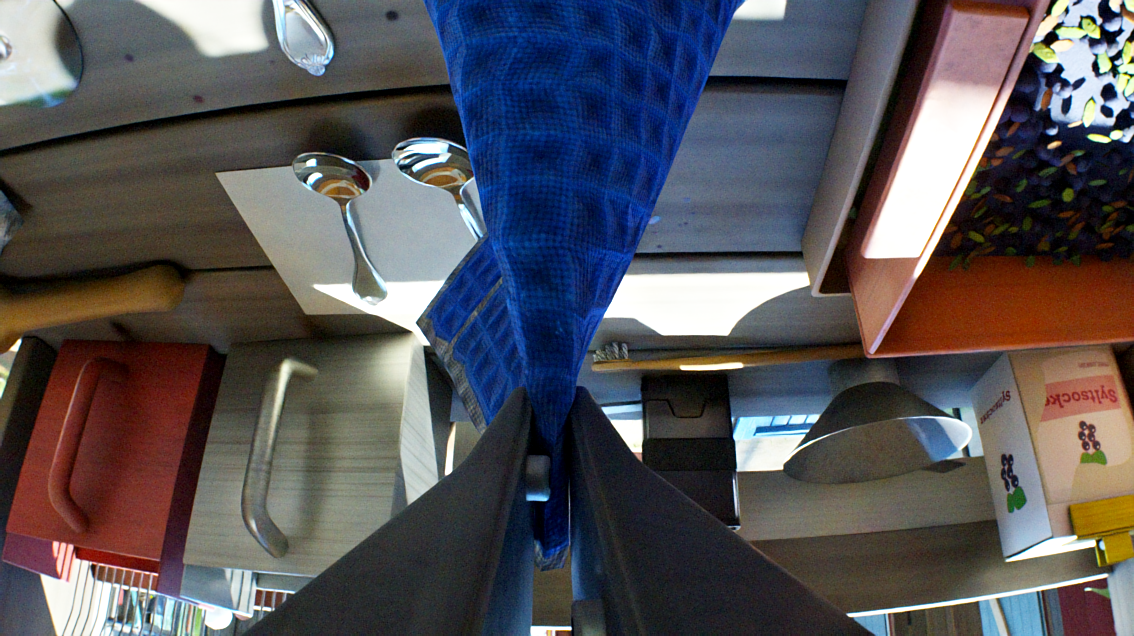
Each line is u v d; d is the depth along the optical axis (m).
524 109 0.098
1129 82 0.180
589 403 0.096
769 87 0.243
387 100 0.252
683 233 0.321
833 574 0.441
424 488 0.405
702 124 0.259
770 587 0.052
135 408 0.401
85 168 0.274
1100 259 0.277
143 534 0.359
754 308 0.379
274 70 0.234
